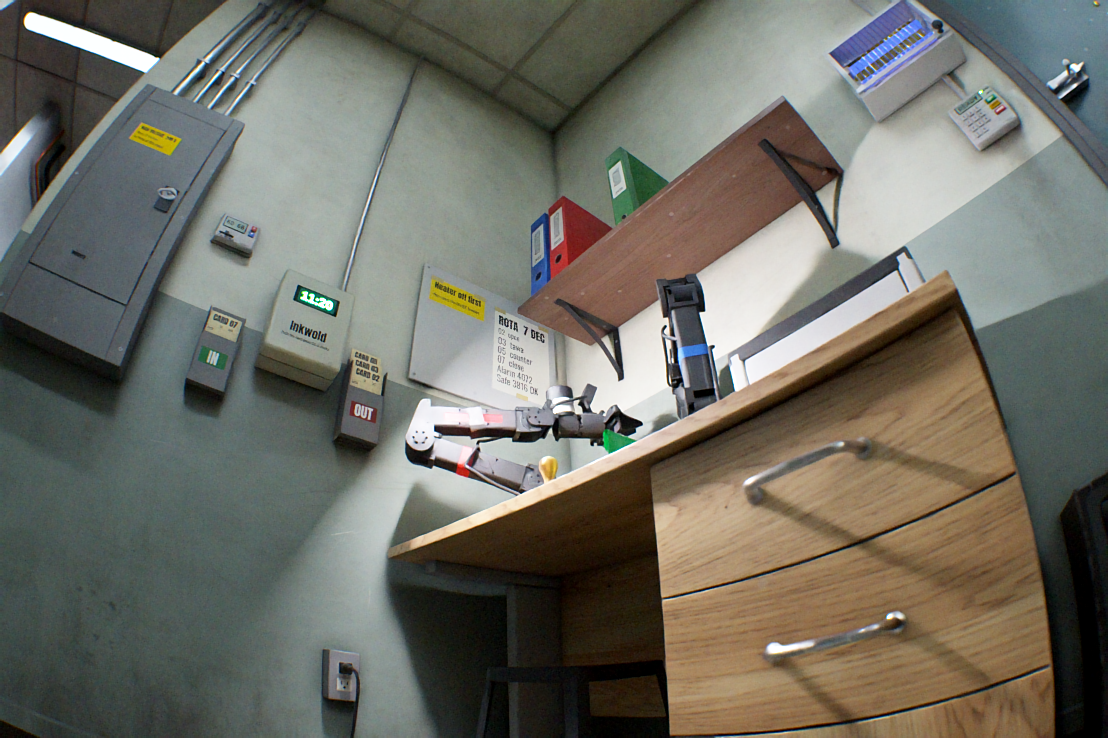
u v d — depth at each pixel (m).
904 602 0.343
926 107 0.998
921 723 0.274
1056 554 0.533
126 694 0.605
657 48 2.154
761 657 0.432
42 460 0.691
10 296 0.660
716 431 0.588
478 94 2.411
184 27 1.828
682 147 1.777
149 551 0.798
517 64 2.323
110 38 1.691
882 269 0.672
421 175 1.870
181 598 0.800
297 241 1.397
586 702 0.714
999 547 0.290
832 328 0.721
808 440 0.489
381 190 1.705
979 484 0.326
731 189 1.258
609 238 1.405
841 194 1.181
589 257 1.464
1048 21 0.710
